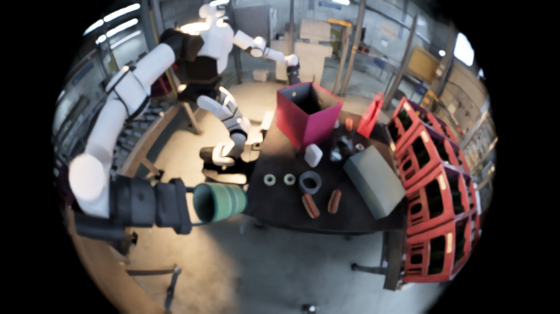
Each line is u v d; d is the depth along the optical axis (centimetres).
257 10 144.2
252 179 71.8
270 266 91.5
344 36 150.5
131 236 79.7
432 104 134.9
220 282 78.8
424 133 48.4
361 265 76.8
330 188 68.1
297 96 84.7
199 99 67.4
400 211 55.3
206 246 98.9
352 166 66.6
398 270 34.4
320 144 85.5
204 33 36.0
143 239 88.5
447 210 22.2
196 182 138.0
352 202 62.7
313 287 76.9
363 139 88.6
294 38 183.6
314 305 64.5
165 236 97.7
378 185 56.9
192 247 96.3
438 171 34.3
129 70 15.7
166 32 24.7
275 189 68.6
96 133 9.2
